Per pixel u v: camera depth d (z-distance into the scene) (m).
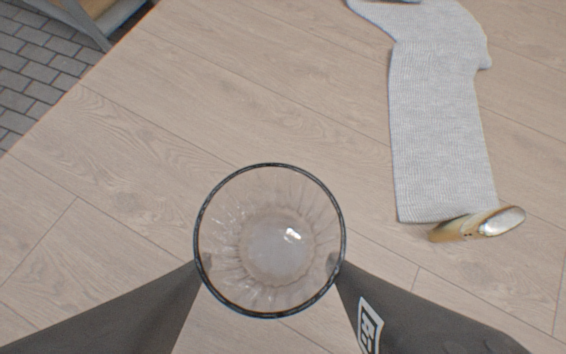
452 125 0.234
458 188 0.214
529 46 0.271
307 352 0.175
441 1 0.286
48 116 0.231
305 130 0.232
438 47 0.242
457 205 0.205
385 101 0.244
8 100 1.202
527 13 0.287
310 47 0.264
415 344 0.056
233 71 0.252
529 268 0.197
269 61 0.257
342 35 0.270
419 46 0.244
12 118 1.171
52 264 0.190
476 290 0.191
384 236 0.202
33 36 1.331
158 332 0.067
